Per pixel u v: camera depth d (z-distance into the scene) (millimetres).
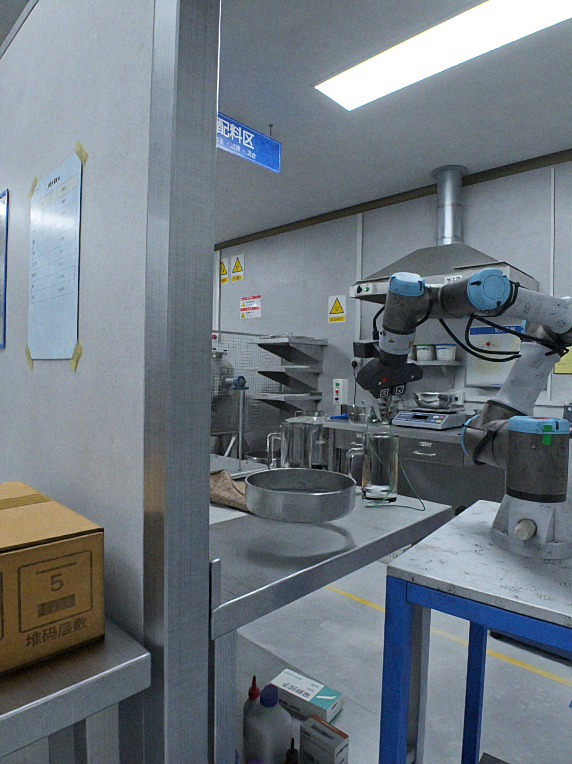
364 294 2950
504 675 1694
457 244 2766
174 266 498
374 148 2670
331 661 1781
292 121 2397
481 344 2972
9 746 399
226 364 4060
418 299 820
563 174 2639
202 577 536
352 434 2902
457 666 1752
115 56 589
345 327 3730
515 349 2827
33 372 792
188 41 500
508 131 2420
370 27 1703
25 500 618
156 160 514
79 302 658
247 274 4539
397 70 1941
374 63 1900
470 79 1994
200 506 532
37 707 416
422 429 2652
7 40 933
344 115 2327
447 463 2474
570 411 2289
